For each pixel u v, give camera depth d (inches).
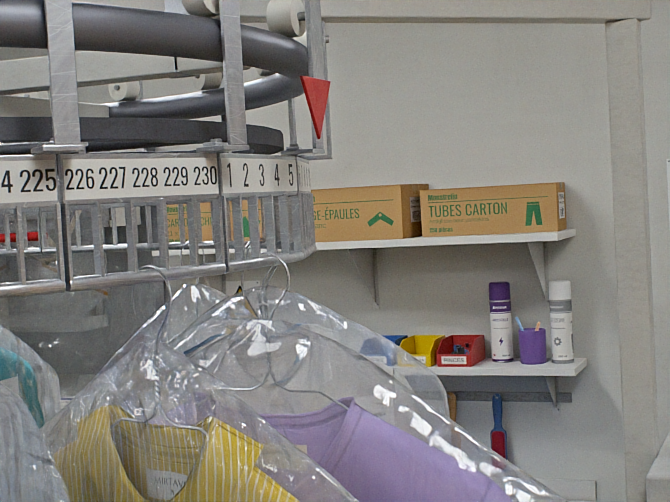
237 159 36.51
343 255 145.55
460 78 138.39
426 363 134.63
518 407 138.12
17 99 53.14
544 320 136.28
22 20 29.75
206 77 56.20
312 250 44.45
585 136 133.16
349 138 144.29
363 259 140.59
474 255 139.05
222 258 35.33
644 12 56.60
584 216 133.76
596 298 133.80
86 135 32.71
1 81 41.16
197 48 34.06
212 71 38.67
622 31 56.36
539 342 131.54
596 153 132.80
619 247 57.04
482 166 138.01
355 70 143.44
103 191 32.03
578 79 133.07
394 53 141.37
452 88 138.84
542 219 128.06
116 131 33.44
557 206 127.73
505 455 137.42
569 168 134.08
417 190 136.16
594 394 134.56
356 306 145.29
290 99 52.28
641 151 56.38
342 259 145.63
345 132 144.44
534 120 135.30
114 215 61.11
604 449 134.50
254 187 37.57
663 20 129.10
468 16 53.18
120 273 32.43
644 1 56.59
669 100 129.38
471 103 138.06
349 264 145.31
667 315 130.87
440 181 140.12
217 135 37.21
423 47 139.91
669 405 131.39
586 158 133.27
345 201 133.56
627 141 56.59
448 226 131.65
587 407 134.96
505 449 137.41
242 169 36.81
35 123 31.65
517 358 137.35
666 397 131.46
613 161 56.90
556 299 130.98
